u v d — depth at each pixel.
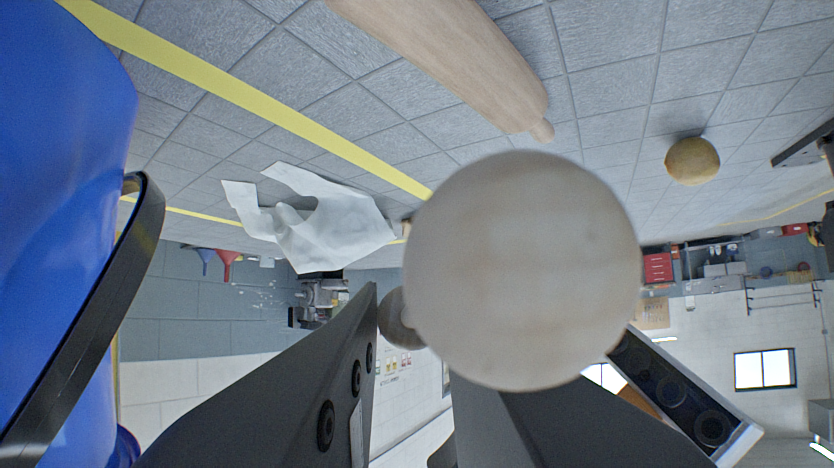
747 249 4.993
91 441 0.107
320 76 0.186
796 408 3.832
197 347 1.337
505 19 0.142
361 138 0.270
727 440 0.079
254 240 0.713
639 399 0.123
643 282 5.640
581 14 0.132
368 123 0.247
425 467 3.035
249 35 0.143
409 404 2.958
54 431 0.064
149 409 1.054
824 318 3.875
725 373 4.780
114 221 0.162
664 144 0.261
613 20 0.132
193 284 1.380
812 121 0.181
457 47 0.118
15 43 0.077
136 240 0.120
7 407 0.069
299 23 0.141
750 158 0.268
